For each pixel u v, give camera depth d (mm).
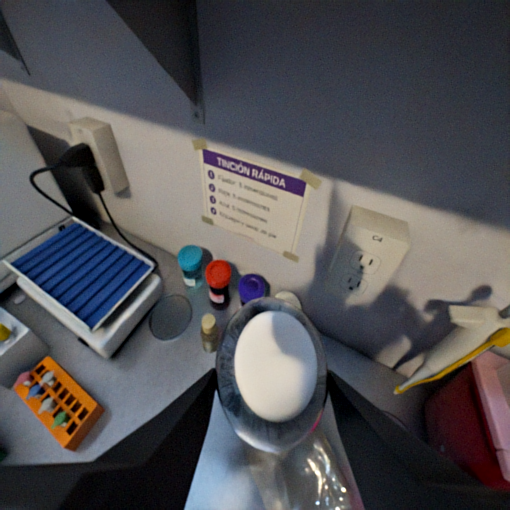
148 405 344
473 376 277
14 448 302
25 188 436
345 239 270
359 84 218
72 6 319
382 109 220
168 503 69
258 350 72
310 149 273
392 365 414
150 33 216
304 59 227
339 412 93
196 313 454
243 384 68
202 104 304
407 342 367
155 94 334
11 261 447
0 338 323
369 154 246
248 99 275
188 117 329
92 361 381
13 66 459
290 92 249
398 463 58
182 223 480
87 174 427
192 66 281
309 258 367
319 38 213
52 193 481
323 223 320
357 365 405
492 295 266
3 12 389
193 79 289
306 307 439
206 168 364
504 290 257
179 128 348
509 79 174
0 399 337
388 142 232
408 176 240
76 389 326
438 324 322
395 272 309
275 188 324
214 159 347
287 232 358
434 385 391
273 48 235
